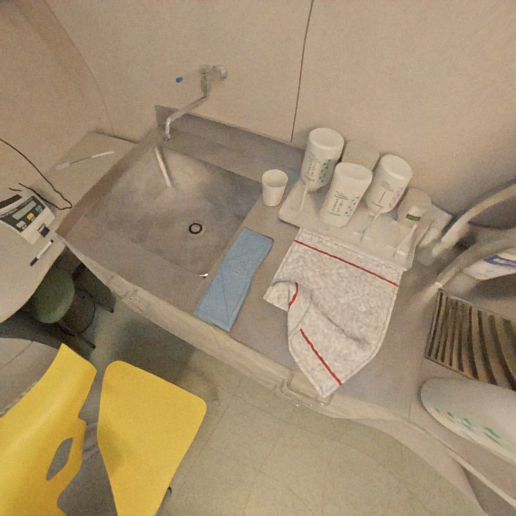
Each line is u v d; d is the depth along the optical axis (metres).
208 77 0.676
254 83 0.721
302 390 0.809
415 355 0.588
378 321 0.633
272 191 0.751
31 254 0.861
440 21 0.470
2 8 0.928
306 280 0.688
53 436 0.716
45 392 0.715
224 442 1.190
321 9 0.501
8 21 0.933
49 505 0.704
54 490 0.723
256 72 0.686
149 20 0.686
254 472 1.104
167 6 0.639
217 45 0.649
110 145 1.146
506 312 0.640
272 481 1.084
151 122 1.061
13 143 0.964
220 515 1.040
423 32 0.477
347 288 0.677
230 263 0.709
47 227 0.922
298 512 1.046
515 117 0.522
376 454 1.134
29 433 0.684
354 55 0.523
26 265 0.838
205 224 1.056
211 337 0.817
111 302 1.553
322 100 0.670
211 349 1.085
